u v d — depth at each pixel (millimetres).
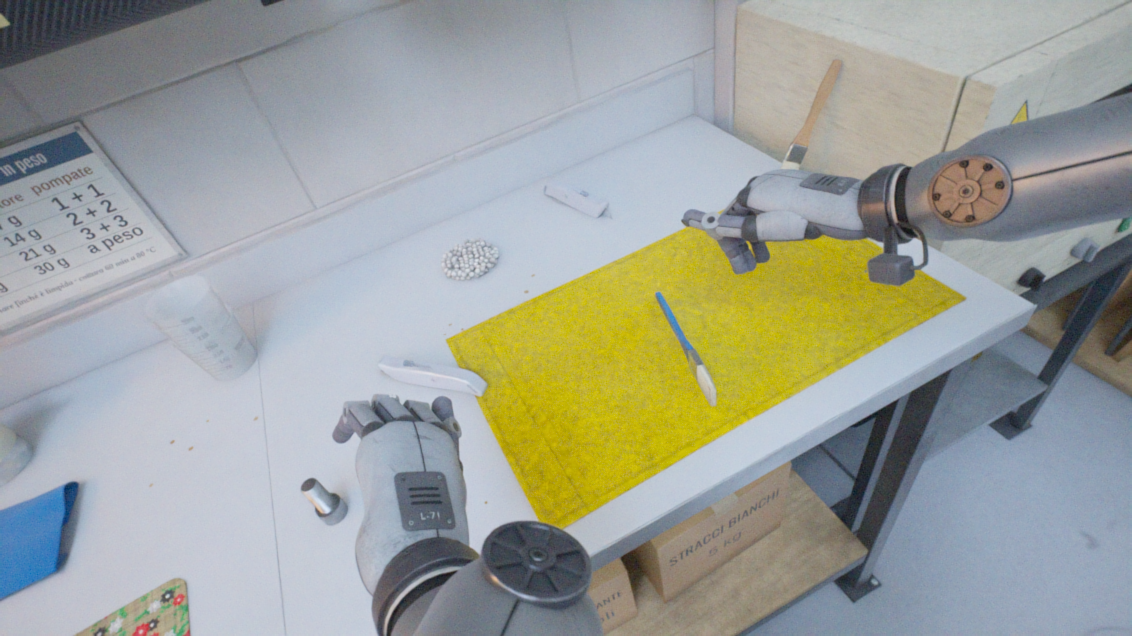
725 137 1075
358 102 906
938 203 369
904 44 772
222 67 806
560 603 209
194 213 900
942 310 698
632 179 1038
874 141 847
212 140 852
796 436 625
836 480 1503
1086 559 1271
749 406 657
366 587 328
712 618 1145
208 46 785
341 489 693
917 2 854
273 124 874
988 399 1375
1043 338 1652
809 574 1167
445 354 819
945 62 719
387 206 1002
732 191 954
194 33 770
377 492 354
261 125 868
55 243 838
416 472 368
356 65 874
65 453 830
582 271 887
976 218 354
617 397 702
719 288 798
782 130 1014
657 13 1026
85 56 738
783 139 1022
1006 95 679
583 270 888
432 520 347
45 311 886
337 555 633
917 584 1301
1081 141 314
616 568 1022
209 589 635
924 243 420
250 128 864
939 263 757
